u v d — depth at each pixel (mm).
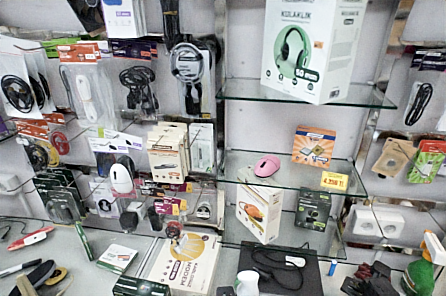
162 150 769
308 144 768
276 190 755
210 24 715
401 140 738
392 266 1022
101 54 712
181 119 841
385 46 649
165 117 848
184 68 663
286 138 837
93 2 637
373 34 662
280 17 583
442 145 716
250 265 925
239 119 832
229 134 864
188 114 703
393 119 754
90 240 1093
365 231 909
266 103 793
